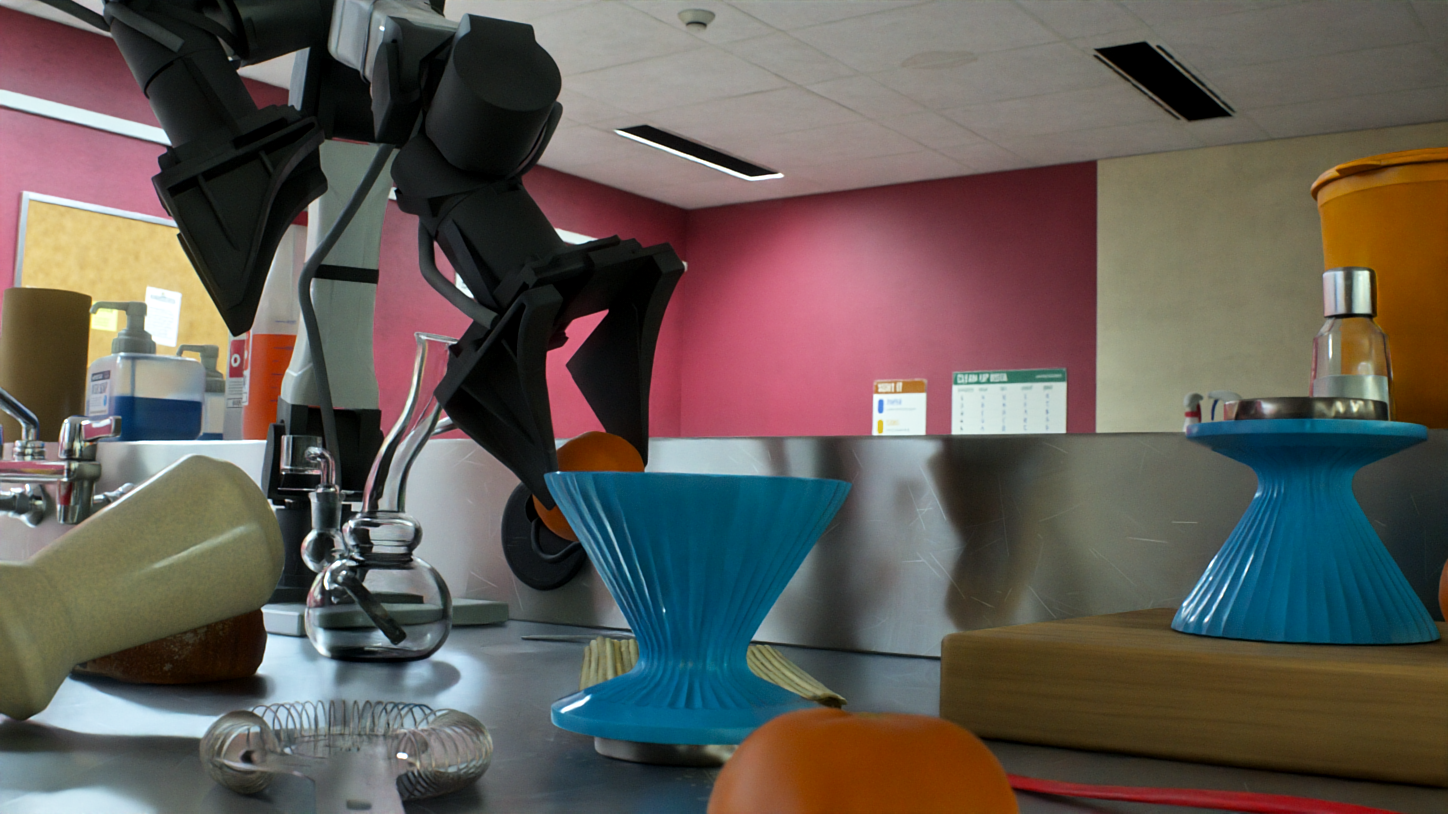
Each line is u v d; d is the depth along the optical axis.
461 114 0.702
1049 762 0.527
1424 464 0.745
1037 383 6.788
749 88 5.757
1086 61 5.257
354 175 1.013
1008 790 0.276
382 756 0.438
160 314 5.373
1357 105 5.634
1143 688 0.541
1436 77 5.220
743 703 0.505
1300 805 0.381
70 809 0.390
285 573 1.041
